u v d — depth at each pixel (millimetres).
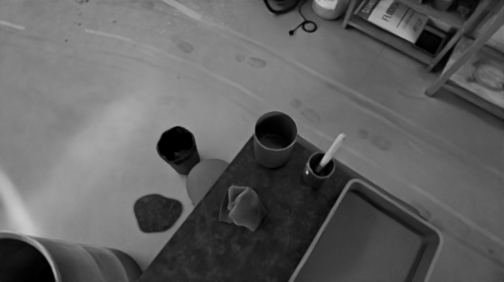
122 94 2330
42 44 2545
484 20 2298
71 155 2101
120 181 2023
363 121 2252
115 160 2089
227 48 2545
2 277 1292
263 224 940
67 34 2598
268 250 906
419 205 1977
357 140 2182
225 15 2717
